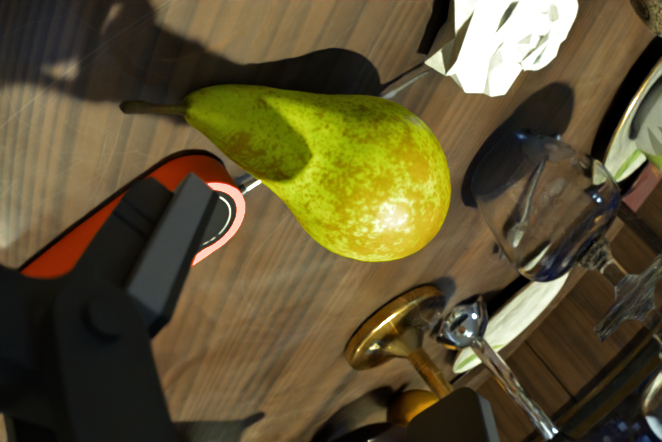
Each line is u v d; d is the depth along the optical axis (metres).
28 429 0.053
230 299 0.260
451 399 0.119
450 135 0.267
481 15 0.183
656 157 0.380
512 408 1.378
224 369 0.309
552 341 1.290
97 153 0.158
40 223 0.162
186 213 0.079
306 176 0.162
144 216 0.078
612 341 1.159
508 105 0.279
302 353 0.355
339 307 0.335
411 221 0.166
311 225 0.173
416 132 0.167
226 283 0.248
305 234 0.257
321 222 0.168
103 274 0.063
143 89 0.152
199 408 0.330
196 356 0.281
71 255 0.166
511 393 0.441
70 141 0.149
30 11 0.112
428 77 0.224
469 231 0.368
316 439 0.544
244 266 0.247
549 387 1.292
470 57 0.197
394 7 0.185
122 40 0.137
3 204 0.147
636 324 1.110
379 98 0.175
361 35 0.186
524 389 0.438
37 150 0.143
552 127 0.330
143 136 0.165
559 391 1.269
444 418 0.116
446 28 0.198
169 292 0.065
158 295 0.063
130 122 0.158
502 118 0.285
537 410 0.424
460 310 0.466
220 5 0.147
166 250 0.070
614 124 0.398
